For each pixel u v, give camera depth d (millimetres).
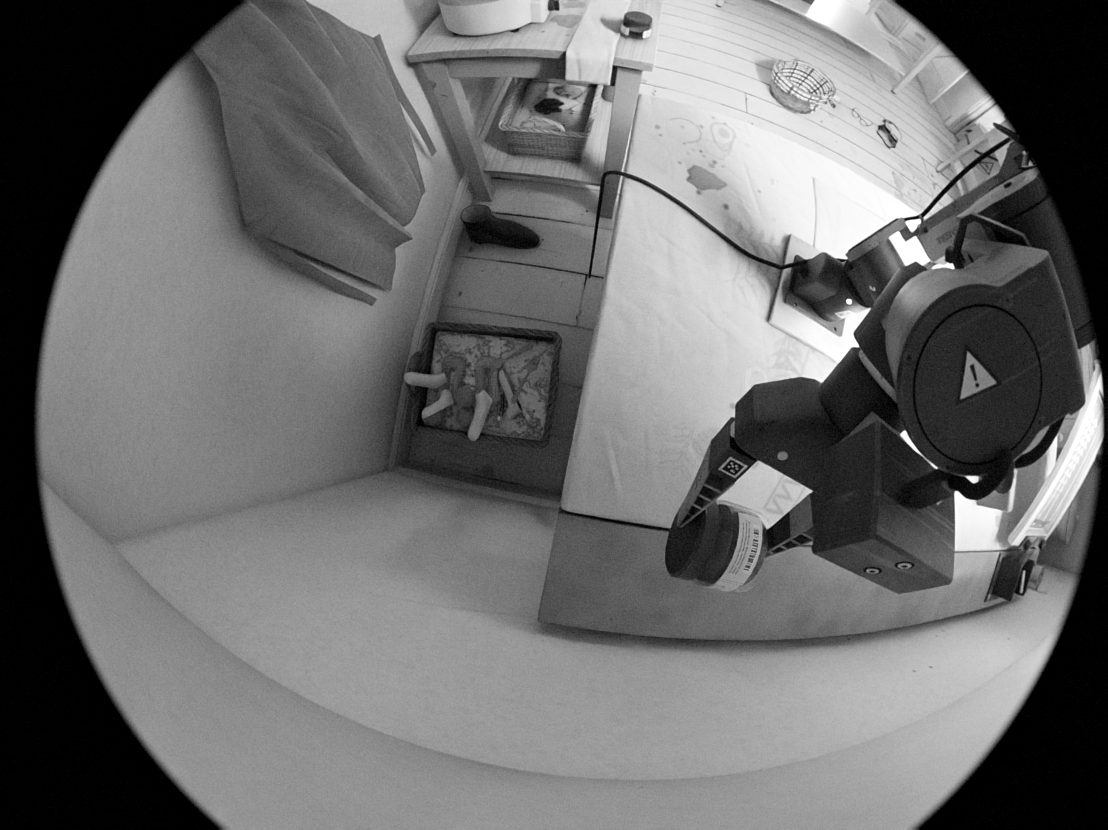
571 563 433
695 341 429
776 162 429
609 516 430
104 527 198
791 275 416
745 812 111
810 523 208
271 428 586
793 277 415
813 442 161
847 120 1309
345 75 370
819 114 1309
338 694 232
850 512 103
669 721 290
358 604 391
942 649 352
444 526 784
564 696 319
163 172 191
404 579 497
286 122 343
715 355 429
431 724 238
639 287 429
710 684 358
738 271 429
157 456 309
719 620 433
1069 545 556
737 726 277
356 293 730
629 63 543
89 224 107
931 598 433
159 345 290
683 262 429
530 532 882
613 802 149
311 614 331
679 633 433
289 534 503
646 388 429
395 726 221
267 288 495
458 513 907
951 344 64
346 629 332
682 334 429
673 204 429
